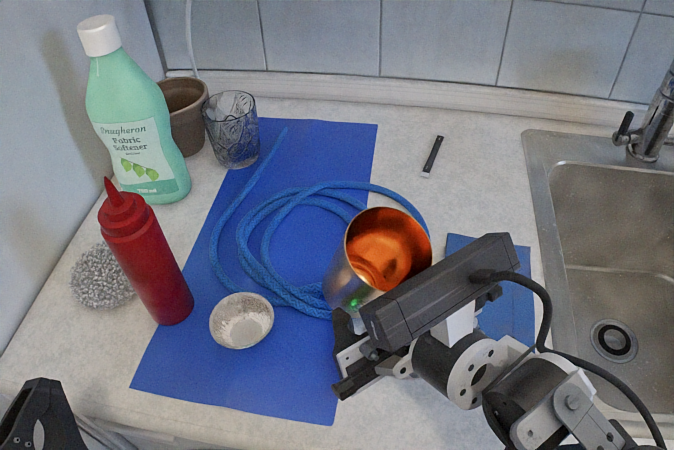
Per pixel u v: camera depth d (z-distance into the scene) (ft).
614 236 2.661
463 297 1.053
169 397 1.567
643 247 2.686
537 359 1.005
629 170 2.323
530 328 1.721
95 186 2.222
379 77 2.653
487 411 1.000
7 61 1.571
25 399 1.029
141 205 1.407
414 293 1.000
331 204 2.126
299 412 1.533
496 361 1.115
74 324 1.759
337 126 2.568
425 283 1.015
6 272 1.678
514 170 2.318
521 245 1.989
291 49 2.584
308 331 1.740
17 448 0.911
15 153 1.672
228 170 2.346
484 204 2.163
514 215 2.115
